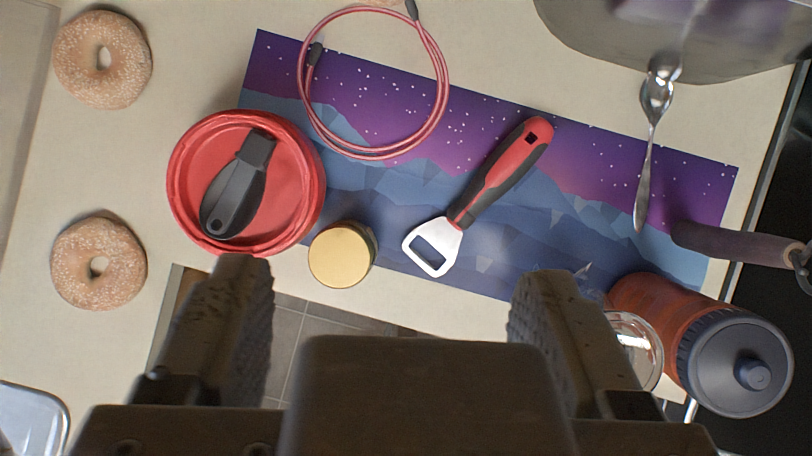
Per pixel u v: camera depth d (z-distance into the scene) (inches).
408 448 2.45
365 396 2.66
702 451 3.67
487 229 22.68
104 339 22.96
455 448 2.47
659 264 22.89
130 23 21.40
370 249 19.95
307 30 22.10
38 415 23.04
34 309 22.83
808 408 23.34
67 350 22.98
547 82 22.36
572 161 22.57
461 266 22.85
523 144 21.08
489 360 2.93
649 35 17.47
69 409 23.17
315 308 59.44
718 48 16.94
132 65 21.15
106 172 22.44
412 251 22.39
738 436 23.40
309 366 2.80
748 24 14.68
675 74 20.69
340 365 2.81
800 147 22.51
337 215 22.64
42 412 23.03
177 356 4.31
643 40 18.06
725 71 18.93
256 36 22.07
